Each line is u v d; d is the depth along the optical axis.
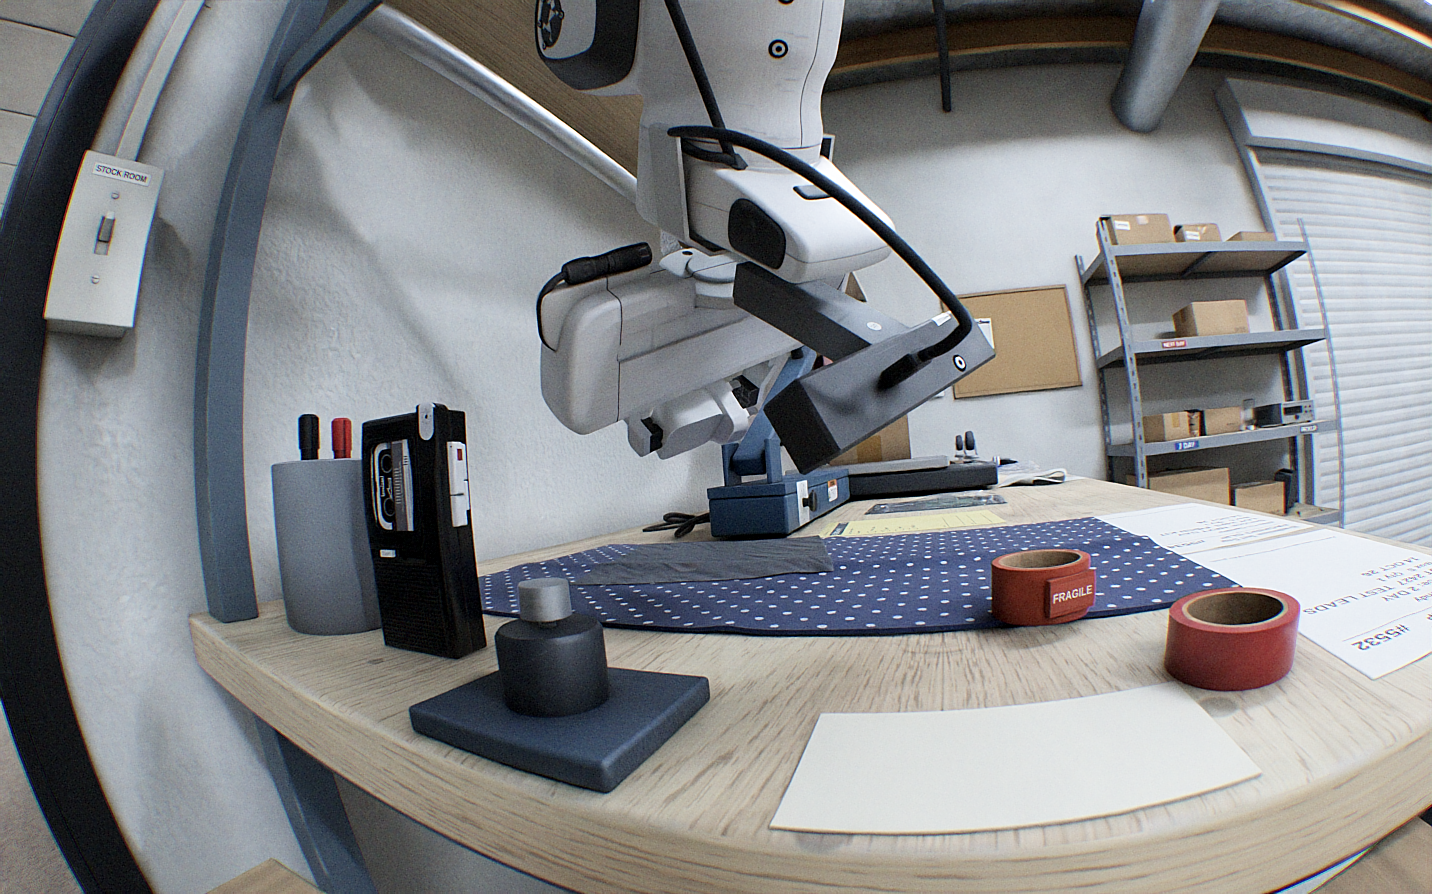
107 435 0.216
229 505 0.269
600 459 0.800
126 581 0.218
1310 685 0.078
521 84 0.611
